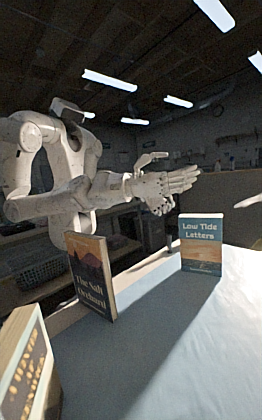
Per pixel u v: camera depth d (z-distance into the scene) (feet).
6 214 2.092
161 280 1.993
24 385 0.662
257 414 0.862
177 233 10.832
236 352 1.151
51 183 19.288
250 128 16.424
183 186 1.507
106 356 1.228
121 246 8.275
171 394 0.978
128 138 26.352
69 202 1.733
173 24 9.404
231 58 12.604
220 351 1.169
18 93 13.073
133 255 9.100
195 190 10.062
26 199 1.964
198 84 16.434
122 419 0.903
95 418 0.919
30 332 0.768
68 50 10.359
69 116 2.360
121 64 12.456
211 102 16.310
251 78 15.514
